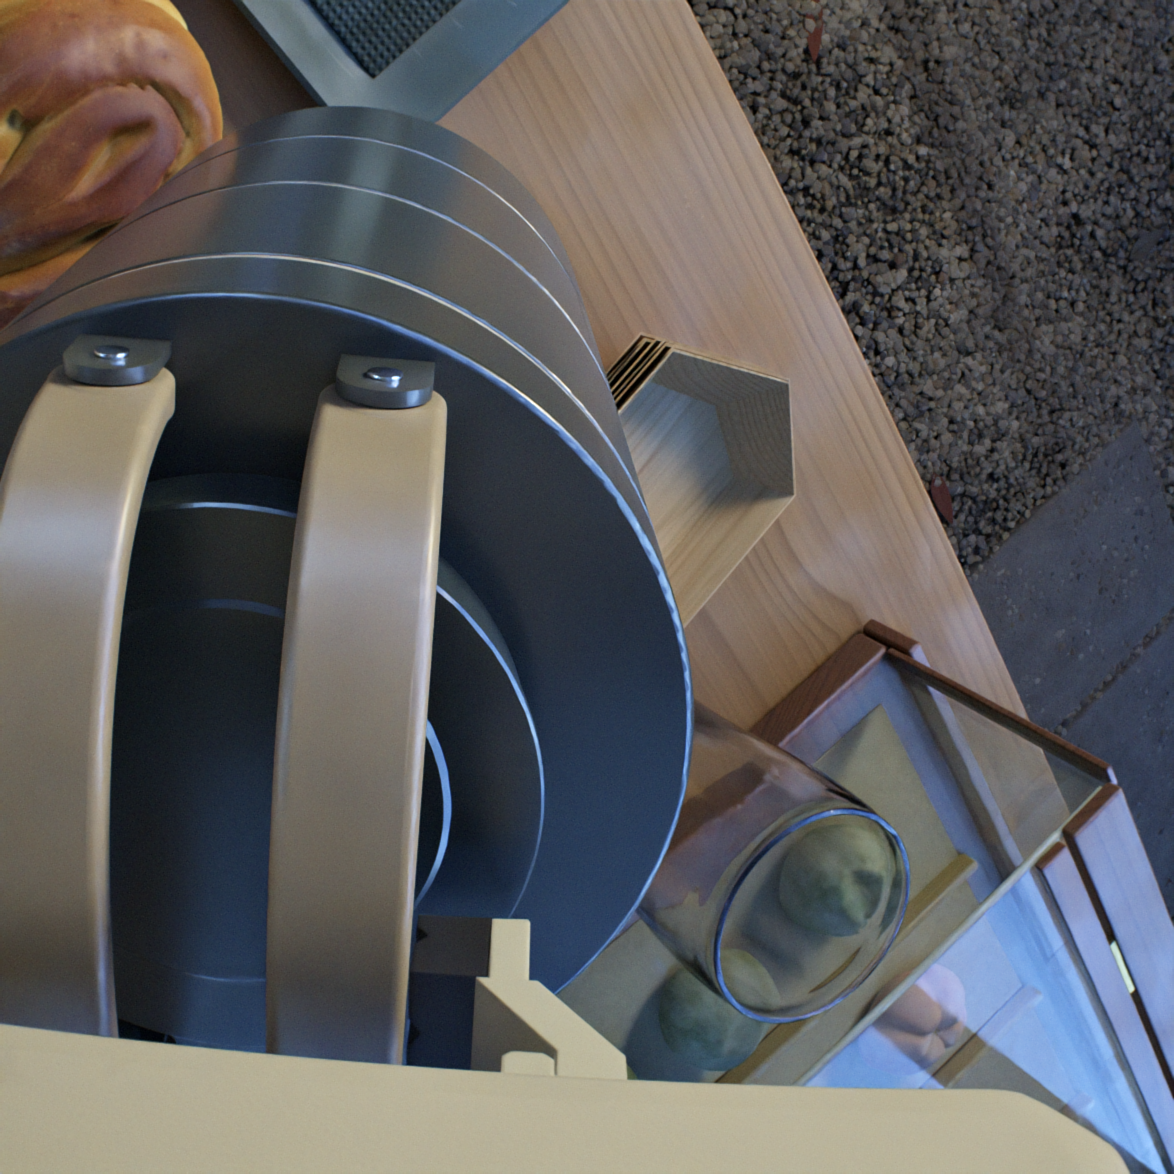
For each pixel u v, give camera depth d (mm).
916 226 1656
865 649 620
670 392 531
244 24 451
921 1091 148
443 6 473
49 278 405
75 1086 135
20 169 387
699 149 538
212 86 418
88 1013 164
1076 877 501
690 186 540
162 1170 125
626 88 517
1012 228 1723
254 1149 130
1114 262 1821
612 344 545
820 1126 140
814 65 1536
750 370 514
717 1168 133
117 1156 126
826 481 608
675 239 544
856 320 1654
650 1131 138
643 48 516
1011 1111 144
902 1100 146
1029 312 1777
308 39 453
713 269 555
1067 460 1873
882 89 1584
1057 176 1740
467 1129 136
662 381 525
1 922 158
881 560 633
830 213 1619
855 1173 133
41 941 159
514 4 478
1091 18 1698
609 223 530
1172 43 1769
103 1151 127
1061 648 1962
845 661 621
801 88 1553
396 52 471
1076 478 1885
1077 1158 136
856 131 1589
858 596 633
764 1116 141
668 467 539
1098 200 1775
